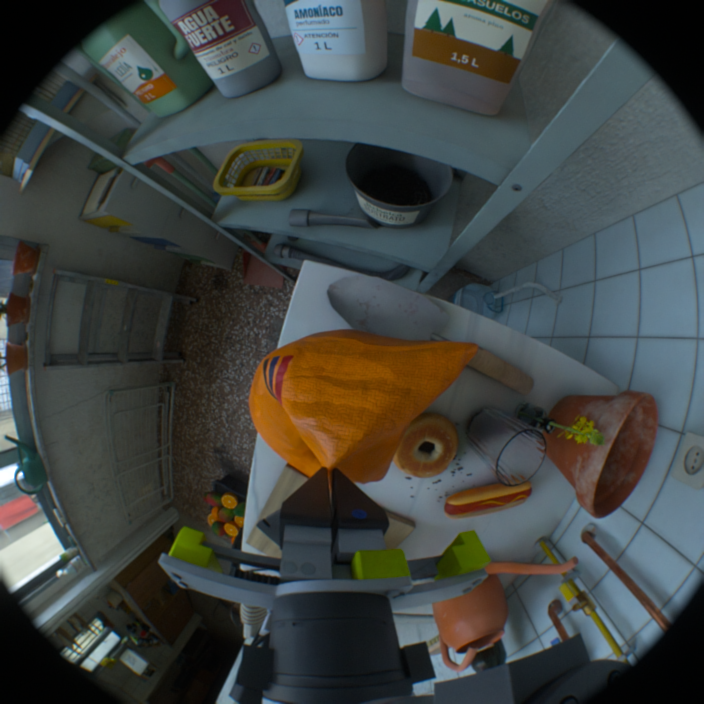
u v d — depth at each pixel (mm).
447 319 268
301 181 458
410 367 168
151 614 791
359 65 109
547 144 82
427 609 315
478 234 254
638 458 141
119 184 354
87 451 647
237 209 474
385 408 153
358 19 52
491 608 179
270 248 816
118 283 672
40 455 309
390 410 153
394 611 321
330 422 156
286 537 86
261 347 1215
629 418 168
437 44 62
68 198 288
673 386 126
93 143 94
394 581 67
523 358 274
